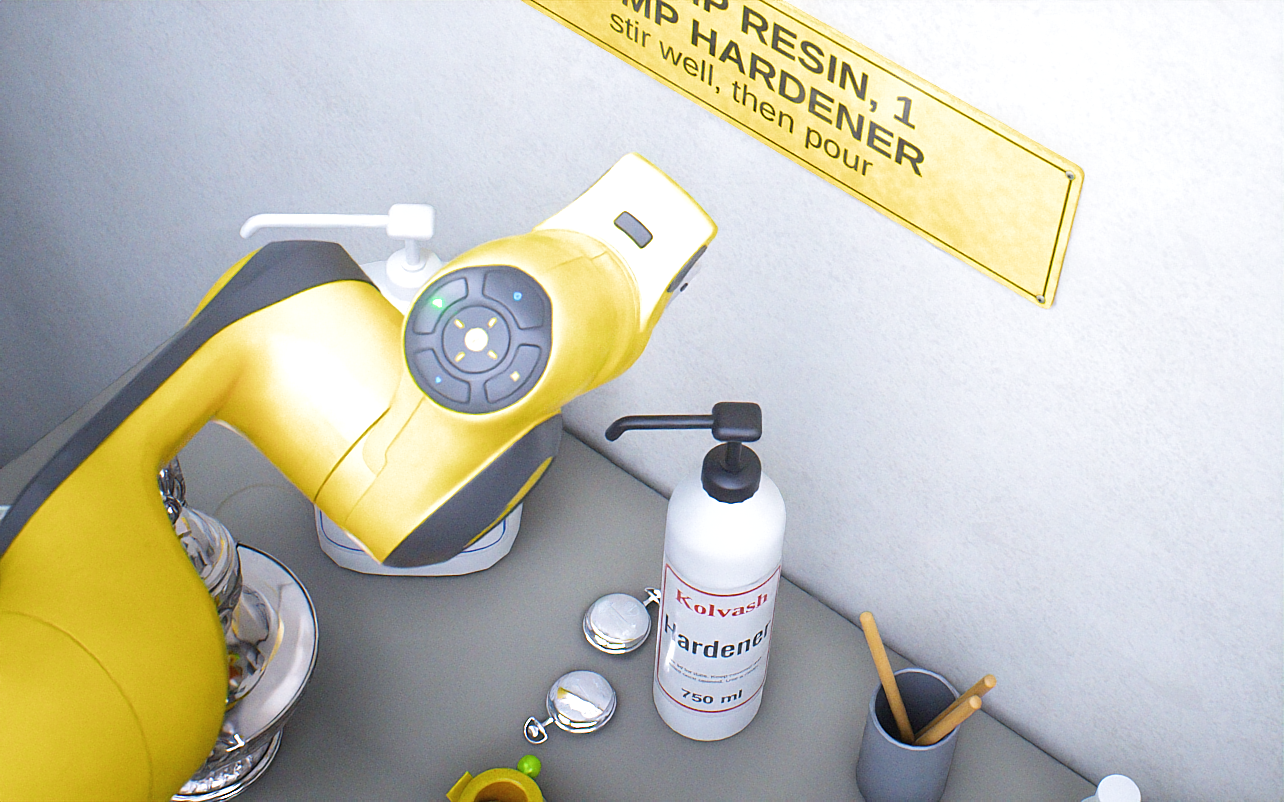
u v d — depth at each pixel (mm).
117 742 917
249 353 1134
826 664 1650
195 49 1824
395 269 1541
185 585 987
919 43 1331
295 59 1743
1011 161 1332
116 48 1899
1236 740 1507
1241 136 1223
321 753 1562
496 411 1099
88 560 973
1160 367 1357
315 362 1144
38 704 901
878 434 1559
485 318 1102
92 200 2077
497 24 1566
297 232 1885
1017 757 1613
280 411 1144
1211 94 1220
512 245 1137
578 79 1545
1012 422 1467
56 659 919
